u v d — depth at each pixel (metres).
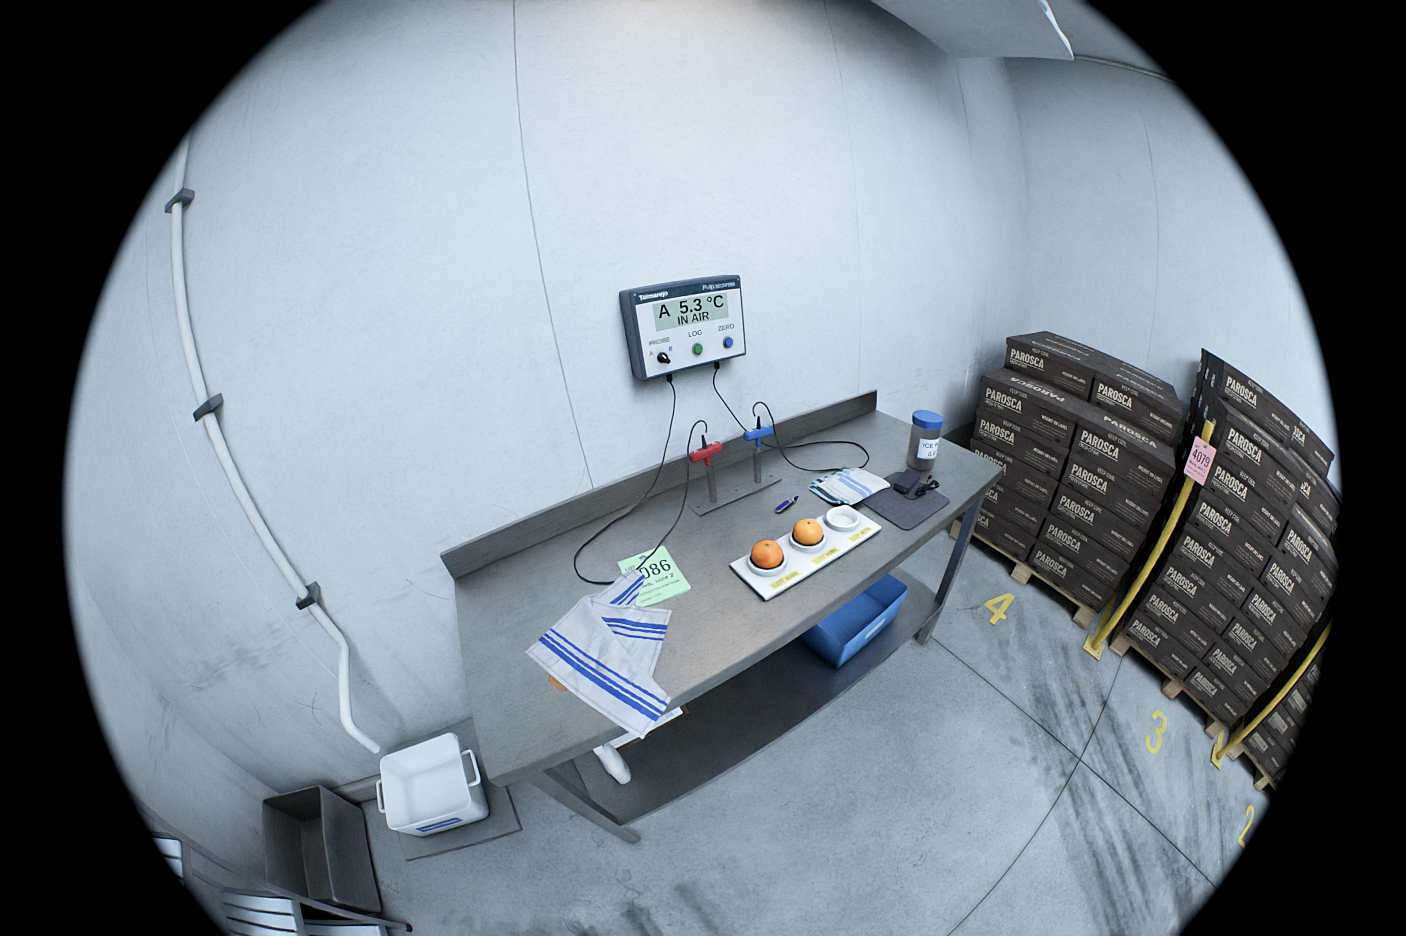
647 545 0.921
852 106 0.803
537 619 0.762
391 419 0.697
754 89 0.674
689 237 0.854
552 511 0.950
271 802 0.625
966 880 0.701
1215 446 0.564
